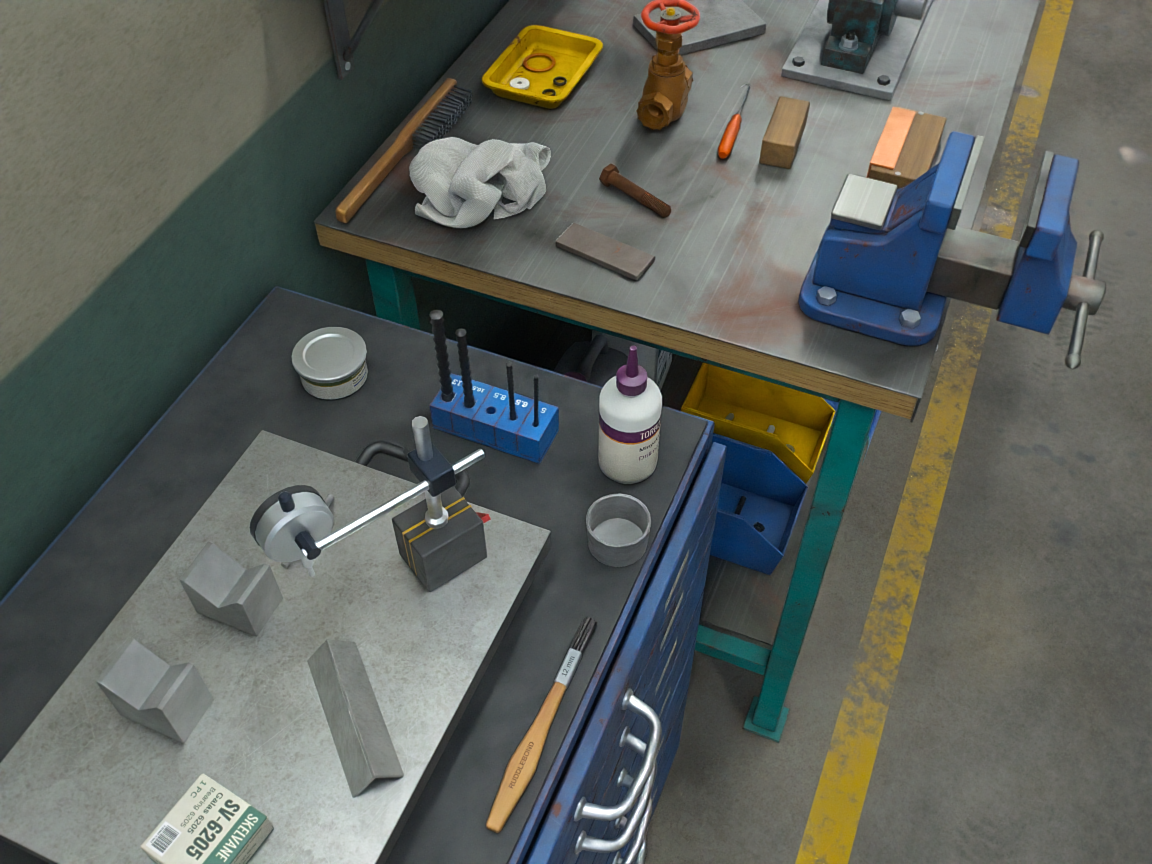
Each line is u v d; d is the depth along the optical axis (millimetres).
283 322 1222
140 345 1095
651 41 1536
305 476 1009
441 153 1313
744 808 1759
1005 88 1466
